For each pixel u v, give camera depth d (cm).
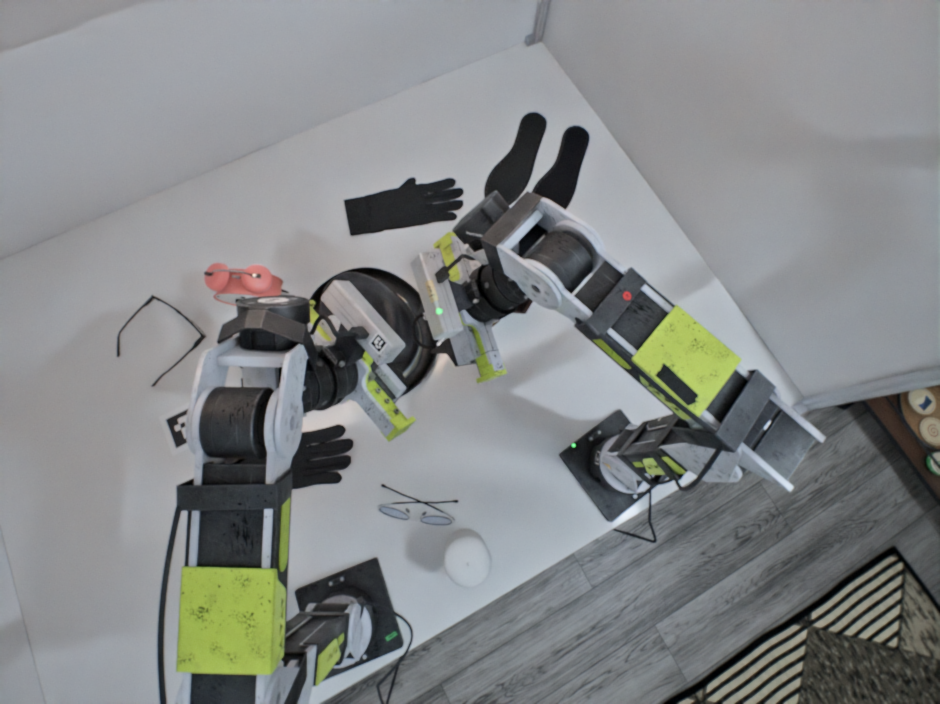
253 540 35.1
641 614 147.7
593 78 102.3
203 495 34.6
